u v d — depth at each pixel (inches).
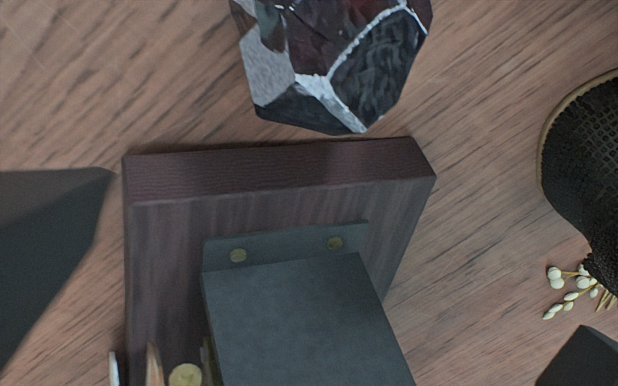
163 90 6.59
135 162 6.72
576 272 11.50
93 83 6.34
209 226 6.87
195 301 7.77
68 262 2.42
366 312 7.34
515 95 7.91
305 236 7.42
